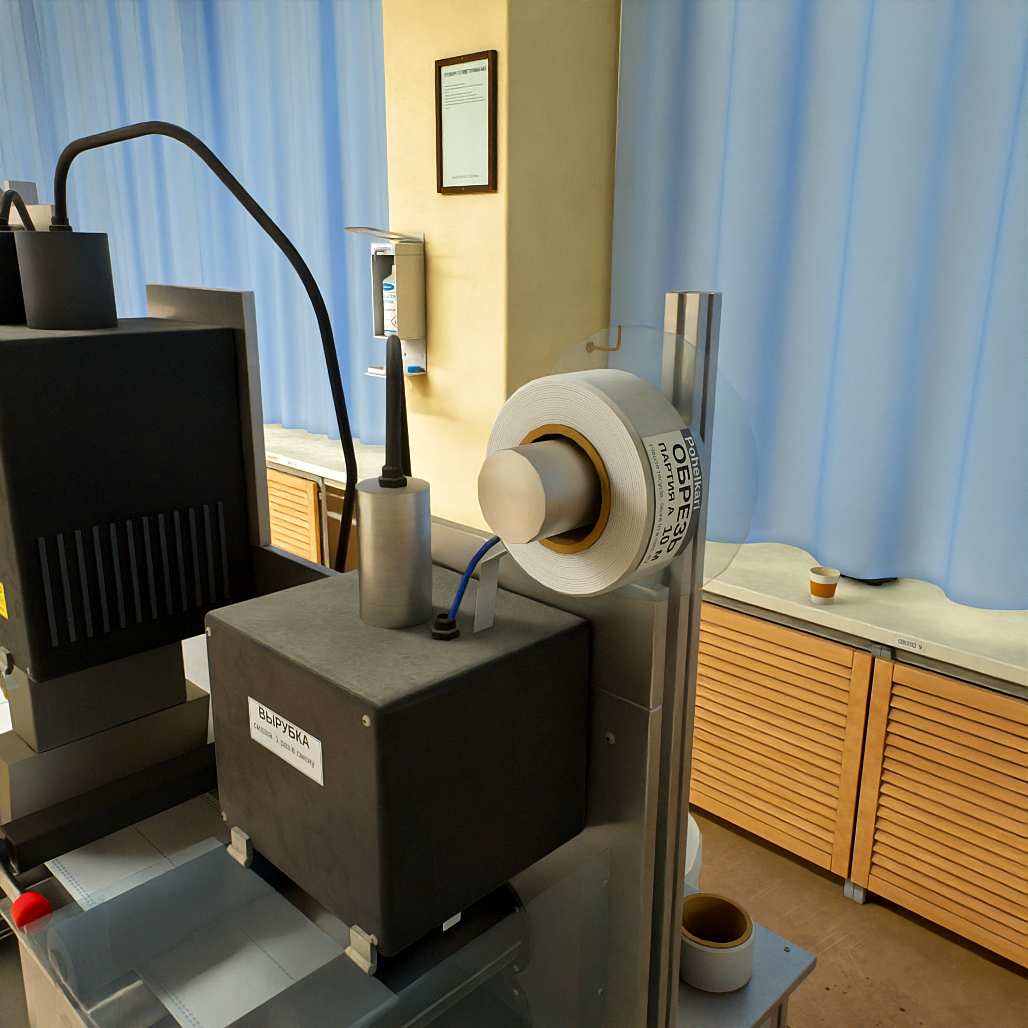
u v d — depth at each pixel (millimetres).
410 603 745
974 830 2201
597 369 649
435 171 2622
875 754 2323
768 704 2524
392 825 649
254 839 789
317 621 760
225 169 878
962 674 2187
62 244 989
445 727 667
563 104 2530
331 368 912
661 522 585
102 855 1112
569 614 777
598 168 2676
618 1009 839
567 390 605
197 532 1097
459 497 2815
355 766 653
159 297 1197
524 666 716
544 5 2415
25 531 963
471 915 889
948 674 2210
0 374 918
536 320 2619
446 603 799
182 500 1076
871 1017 2125
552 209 2578
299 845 734
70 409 970
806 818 2503
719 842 2723
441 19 2498
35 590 981
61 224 1017
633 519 587
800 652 2428
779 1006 1111
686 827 811
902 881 2349
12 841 830
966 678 2182
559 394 610
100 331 1006
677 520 598
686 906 1103
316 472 3852
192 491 1082
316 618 766
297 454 4048
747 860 2646
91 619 1029
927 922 2419
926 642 2178
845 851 2436
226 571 1130
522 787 744
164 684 1173
